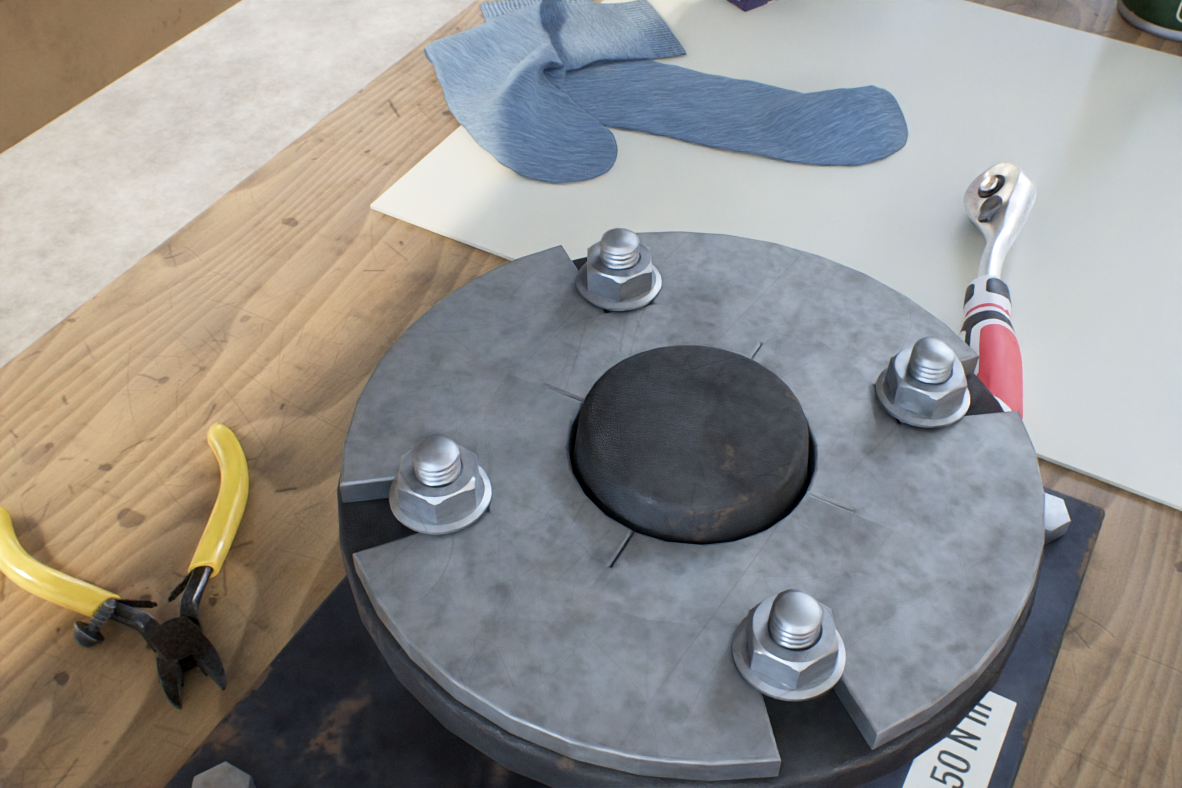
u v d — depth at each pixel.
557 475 0.328
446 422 0.340
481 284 0.381
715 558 0.310
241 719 0.384
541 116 0.619
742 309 0.376
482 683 0.284
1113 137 0.637
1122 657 0.421
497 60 0.663
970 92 0.664
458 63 0.661
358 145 0.620
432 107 0.646
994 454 0.337
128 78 2.264
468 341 0.363
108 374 0.504
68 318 0.526
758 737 0.276
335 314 0.532
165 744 0.390
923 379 0.340
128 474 0.467
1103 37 0.708
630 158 0.614
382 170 0.606
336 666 0.397
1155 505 0.469
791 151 0.615
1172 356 0.523
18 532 0.447
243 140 2.136
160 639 0.407
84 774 0.383
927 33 0.706
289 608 0.427
